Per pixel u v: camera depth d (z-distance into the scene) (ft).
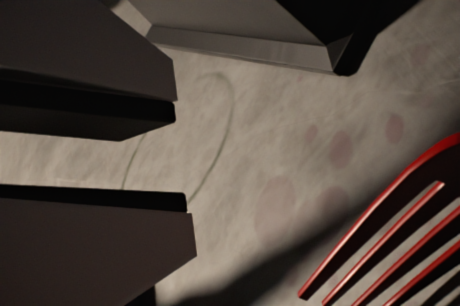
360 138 0.834
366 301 0.685
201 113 1.068
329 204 0.825
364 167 0.812
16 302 0.274
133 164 1.136
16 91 0.303
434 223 0.721
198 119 1.067
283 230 0.857
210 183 0.987
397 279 0.676
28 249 0.282
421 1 0.858
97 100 0.324
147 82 0.337
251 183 0.930
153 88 0.339
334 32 0.901
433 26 0.829
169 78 0.347
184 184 1.025
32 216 0.285
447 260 0.672
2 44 0.290
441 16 0.827
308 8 0.895
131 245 0.315
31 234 0.284
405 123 0.798
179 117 1.103
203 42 1.104
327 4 0.899
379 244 0.653
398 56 0.847
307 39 0.918
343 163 0.836
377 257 0.658
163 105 0.344
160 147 1.104
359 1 0.899
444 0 0.834
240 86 1.031
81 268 0.296
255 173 0.933
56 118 0.323
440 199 0.630
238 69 1.051
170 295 0.948
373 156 0.810
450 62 0.791
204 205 0.976
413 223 0.642
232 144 0.989
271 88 0.982
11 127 0.326
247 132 0.978
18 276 0.277
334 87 0.899
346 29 0.895
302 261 0.818
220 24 1.047
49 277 0.286
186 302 0.921
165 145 1.098
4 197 0.293
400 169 0.777
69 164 1.276
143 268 0.317
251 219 0.902
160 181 1.068
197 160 1.028
